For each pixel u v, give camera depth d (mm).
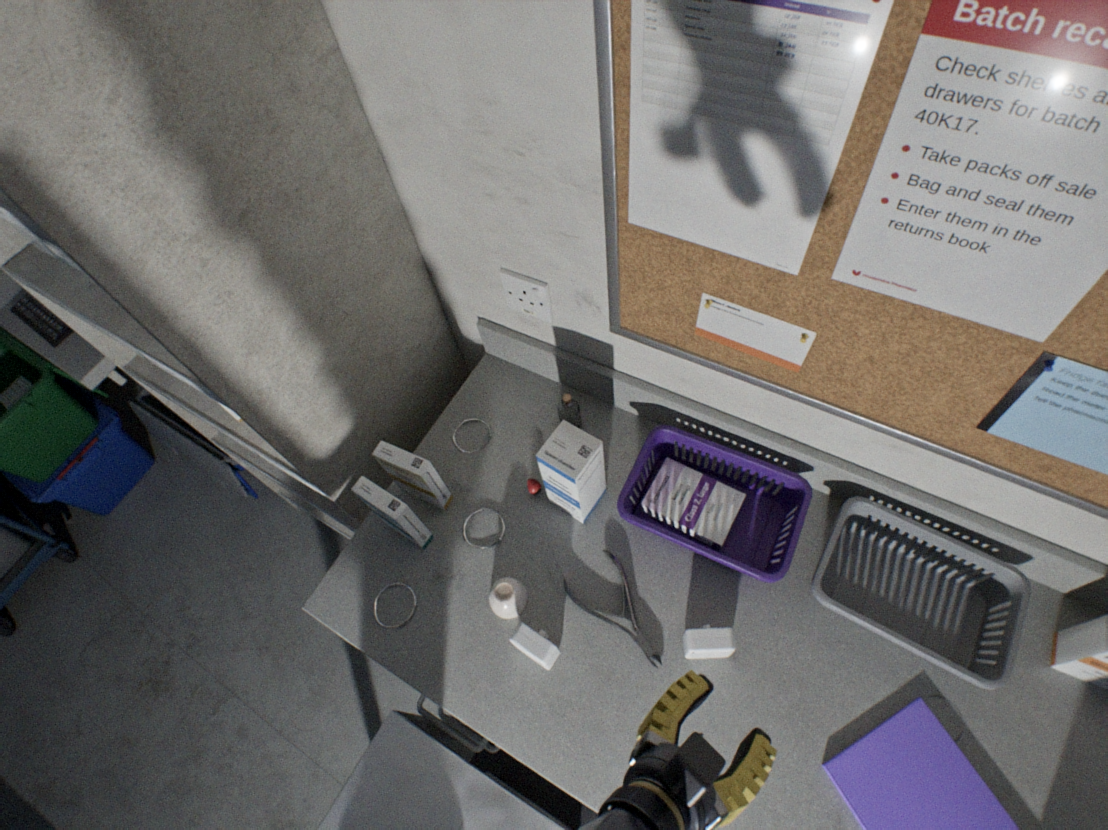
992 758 711
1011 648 713
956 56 396
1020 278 497
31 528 1856
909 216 509
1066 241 451
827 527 903
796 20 434
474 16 594
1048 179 424
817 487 931
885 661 792
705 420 948
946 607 816
